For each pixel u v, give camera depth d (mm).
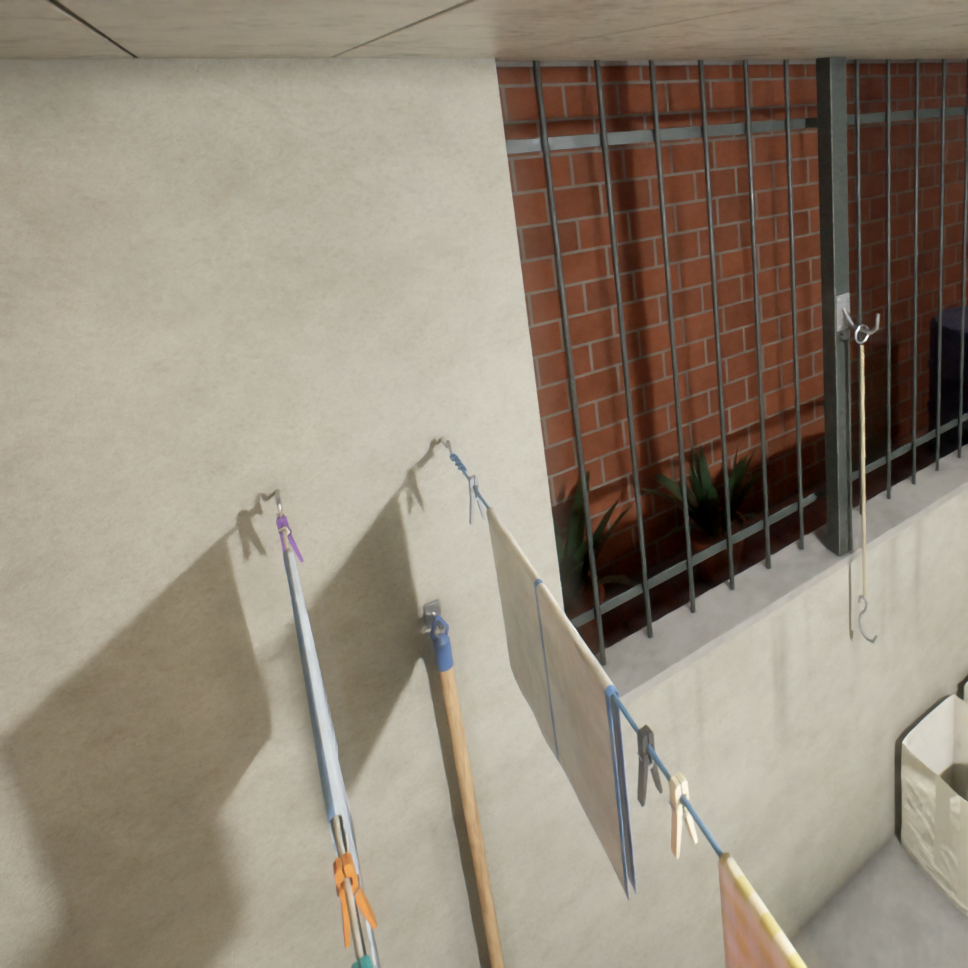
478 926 1304
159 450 899
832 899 2034
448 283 1094
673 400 3400
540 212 2836
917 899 2026
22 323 803
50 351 821
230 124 895
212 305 911
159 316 879
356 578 1075
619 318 1400
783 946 457
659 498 3437
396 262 1043
